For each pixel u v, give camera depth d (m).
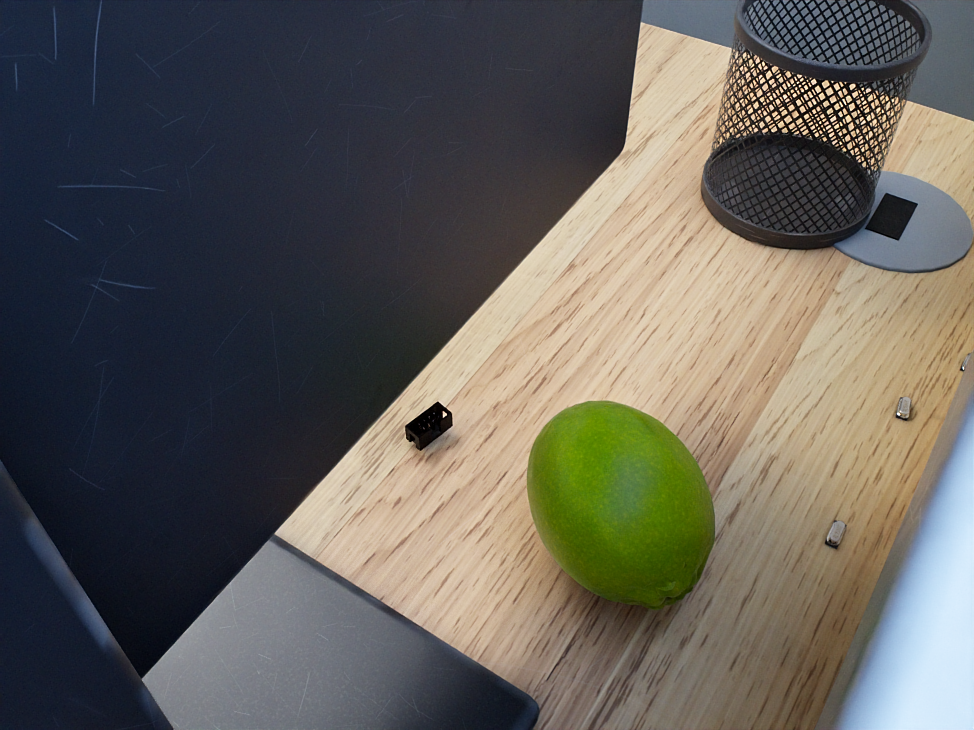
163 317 0.168
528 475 0.325
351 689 0.302
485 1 0.217
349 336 0.226
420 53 0.203
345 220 0.205
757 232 0.452
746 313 0.426
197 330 0.178
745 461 0.371
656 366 0.406
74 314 0.151
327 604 0.321
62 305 0.148
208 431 0.194
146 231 0.157
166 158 0.154
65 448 0.161
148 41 0.141
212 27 0.151
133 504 0.183
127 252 0.155
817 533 0.349
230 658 0.309
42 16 0.125
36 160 0.133
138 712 0.166
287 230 0.189
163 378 0.175
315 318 0.210
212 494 0.204
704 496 0.305
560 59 0.263
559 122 0.280
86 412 0.162
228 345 0.188
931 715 0.096
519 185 0.274
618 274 0.445
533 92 0.257
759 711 0.306
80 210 0.143
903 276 0.439
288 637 0.314
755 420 0.385
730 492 0.362
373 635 0.314
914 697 0.098
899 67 0.385
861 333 0.416
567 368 0.406
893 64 0.383
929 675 0.099
